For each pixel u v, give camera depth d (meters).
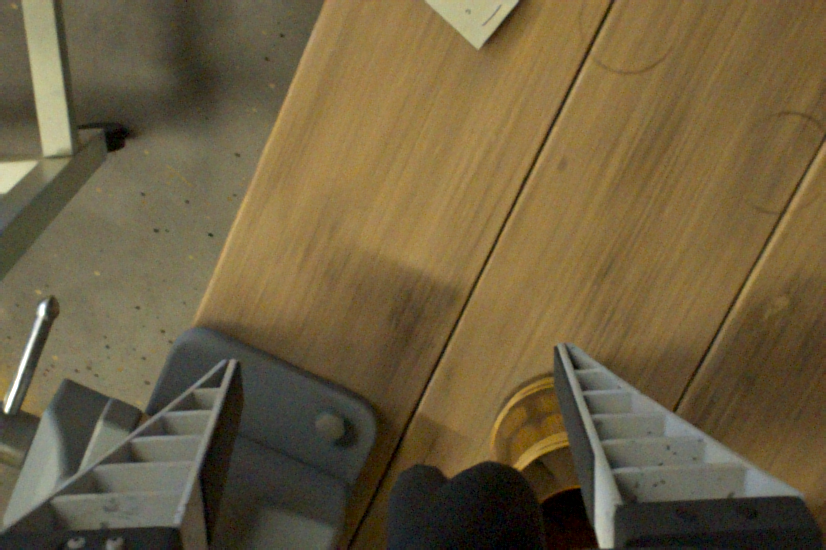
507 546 0.132
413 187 0.700
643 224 0.707
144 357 1.678
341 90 0.683
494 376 0.736
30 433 0.684
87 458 0.612
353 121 0.688
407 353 0.730
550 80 0.682
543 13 0.670
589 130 0.691
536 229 0.708
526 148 0.693
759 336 0.728
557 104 0.686
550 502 0.735
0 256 1.115
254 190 0.700
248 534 0.682
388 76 0.680
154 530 0.249
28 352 0.674
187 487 0.266
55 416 0.658
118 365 1.681
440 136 0.691
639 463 0.278
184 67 1.558
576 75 0.687
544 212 0.705
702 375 0.736
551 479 0.623
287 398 0.723
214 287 0.717
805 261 0.714
